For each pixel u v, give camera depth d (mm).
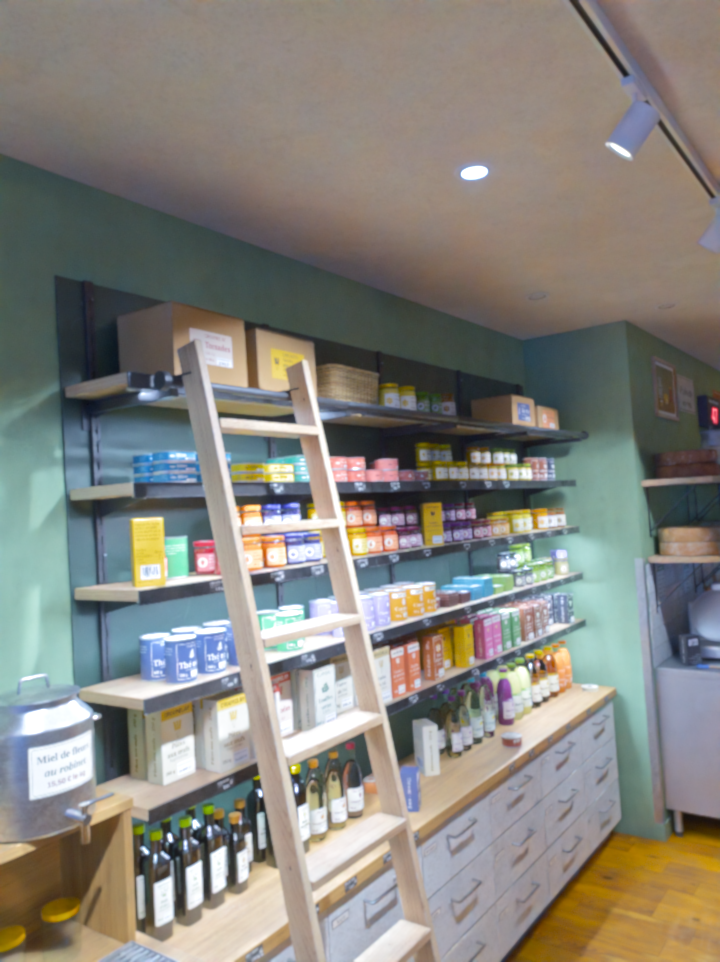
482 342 4062
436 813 2598
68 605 1987
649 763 4090
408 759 3166
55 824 1560
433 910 2567
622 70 1671
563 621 4092
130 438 2170
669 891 3552
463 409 3790
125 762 2087
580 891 3591
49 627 1941
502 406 3715
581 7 1451
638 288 3524
